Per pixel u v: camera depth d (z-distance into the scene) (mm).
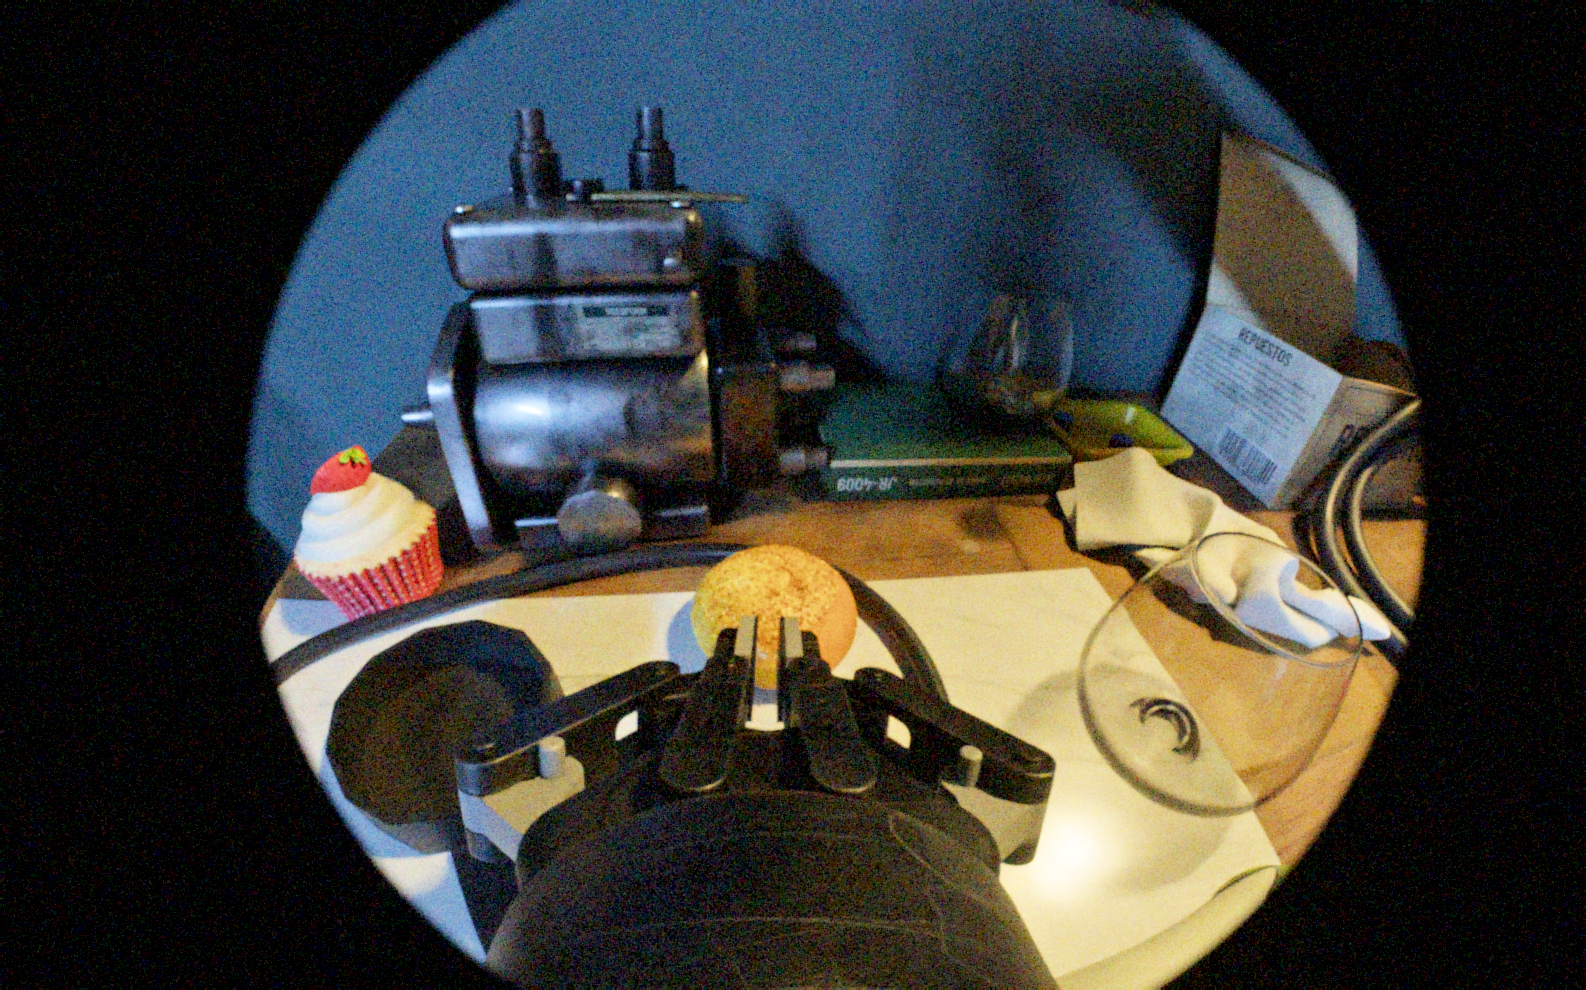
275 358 373
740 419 266
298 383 393
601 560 259
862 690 138
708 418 254
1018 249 440
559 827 77
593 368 238
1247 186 408
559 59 305
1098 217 432
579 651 225
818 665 146
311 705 180
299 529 481
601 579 262
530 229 188
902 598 269
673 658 227
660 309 221
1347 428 334
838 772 88
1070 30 338
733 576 223
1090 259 455
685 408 248
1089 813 184
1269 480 375
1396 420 320
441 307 388
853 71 342
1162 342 520
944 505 341
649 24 303
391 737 176
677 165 362
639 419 245
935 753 120
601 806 84
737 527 305
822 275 429
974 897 50
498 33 283
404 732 179
